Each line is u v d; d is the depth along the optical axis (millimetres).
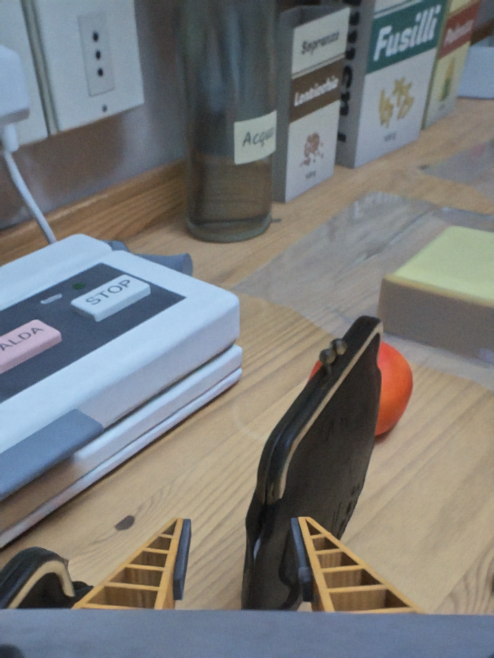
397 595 121
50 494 313
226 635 78
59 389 299
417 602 273
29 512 309
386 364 325
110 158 547
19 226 502
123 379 314
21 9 402
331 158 638
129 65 473
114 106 479
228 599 281
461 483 323
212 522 315
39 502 310
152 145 574
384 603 125
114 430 331
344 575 133
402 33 612
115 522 320
